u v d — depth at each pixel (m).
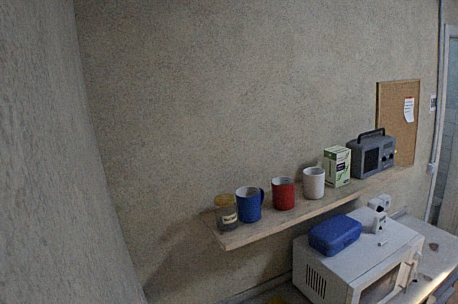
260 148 1.001
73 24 0.557
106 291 0.261
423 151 1.571
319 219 1.255
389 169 1.129
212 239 1.017
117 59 0.711
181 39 0.774
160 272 0.956
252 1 0.833
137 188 0.839
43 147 0.173
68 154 0.267
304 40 0.960
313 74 1.018
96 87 0.707
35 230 0.121
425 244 1.319
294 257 1.152
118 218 0.836
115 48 0.700
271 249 1.168
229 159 0.957
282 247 1.196
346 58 1.073
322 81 1.047
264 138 0.997
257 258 1.147
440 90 1.508
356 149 1.048
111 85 0.724
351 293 0.848
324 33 0.991
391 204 1.536
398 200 1.566
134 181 0.829
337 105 1.116
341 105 1.126
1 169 0.097
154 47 0.747
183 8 0.748
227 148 0.942
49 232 0.142
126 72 0.733
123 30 0.695
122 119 0.764
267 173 1.046
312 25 0.958
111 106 0.740
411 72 1.310
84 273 0.196
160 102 0.801
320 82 1.044
